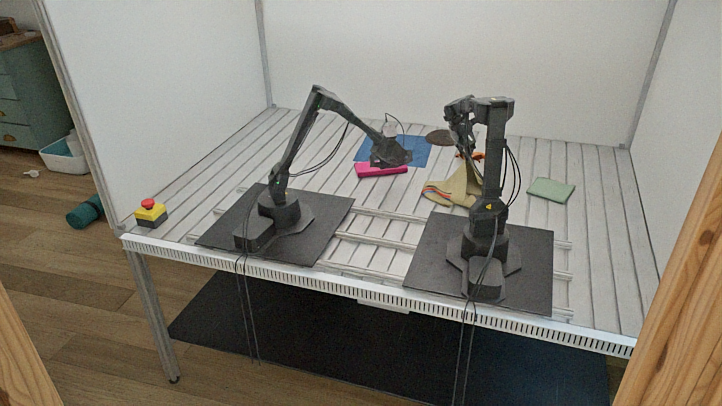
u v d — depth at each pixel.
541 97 2.093
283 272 1.465
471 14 2.010
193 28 1.873
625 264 1.476
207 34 1.957
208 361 2.144
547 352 1.873
